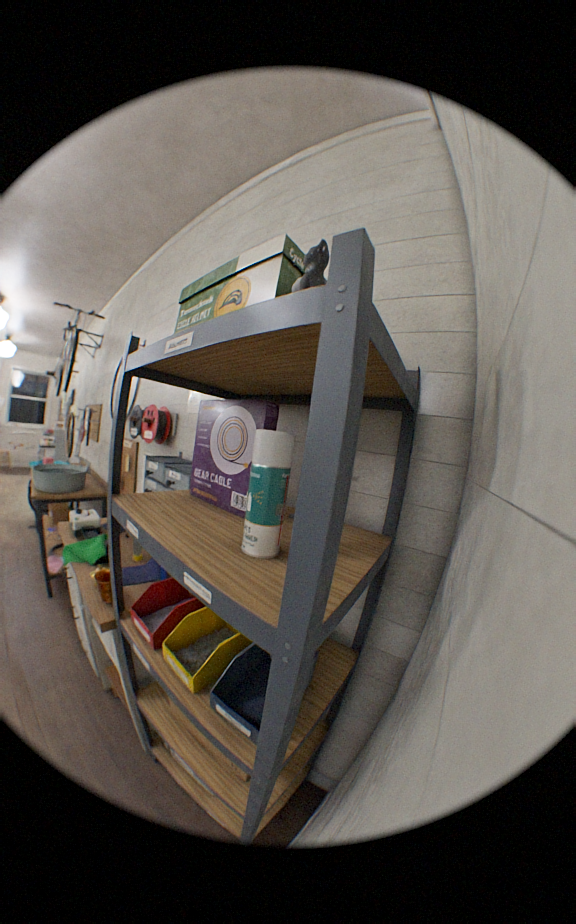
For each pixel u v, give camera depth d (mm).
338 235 191
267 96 444
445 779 54
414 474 547
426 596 510
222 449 592
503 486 167
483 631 119
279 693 214
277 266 337
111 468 505
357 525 623
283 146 713
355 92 391
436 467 518
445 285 494
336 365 193
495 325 239
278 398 753
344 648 582
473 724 68
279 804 443
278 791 349
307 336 304
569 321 65
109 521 517
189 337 325
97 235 1247
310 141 674
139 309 1644
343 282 189
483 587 155
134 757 567
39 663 808
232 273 394
